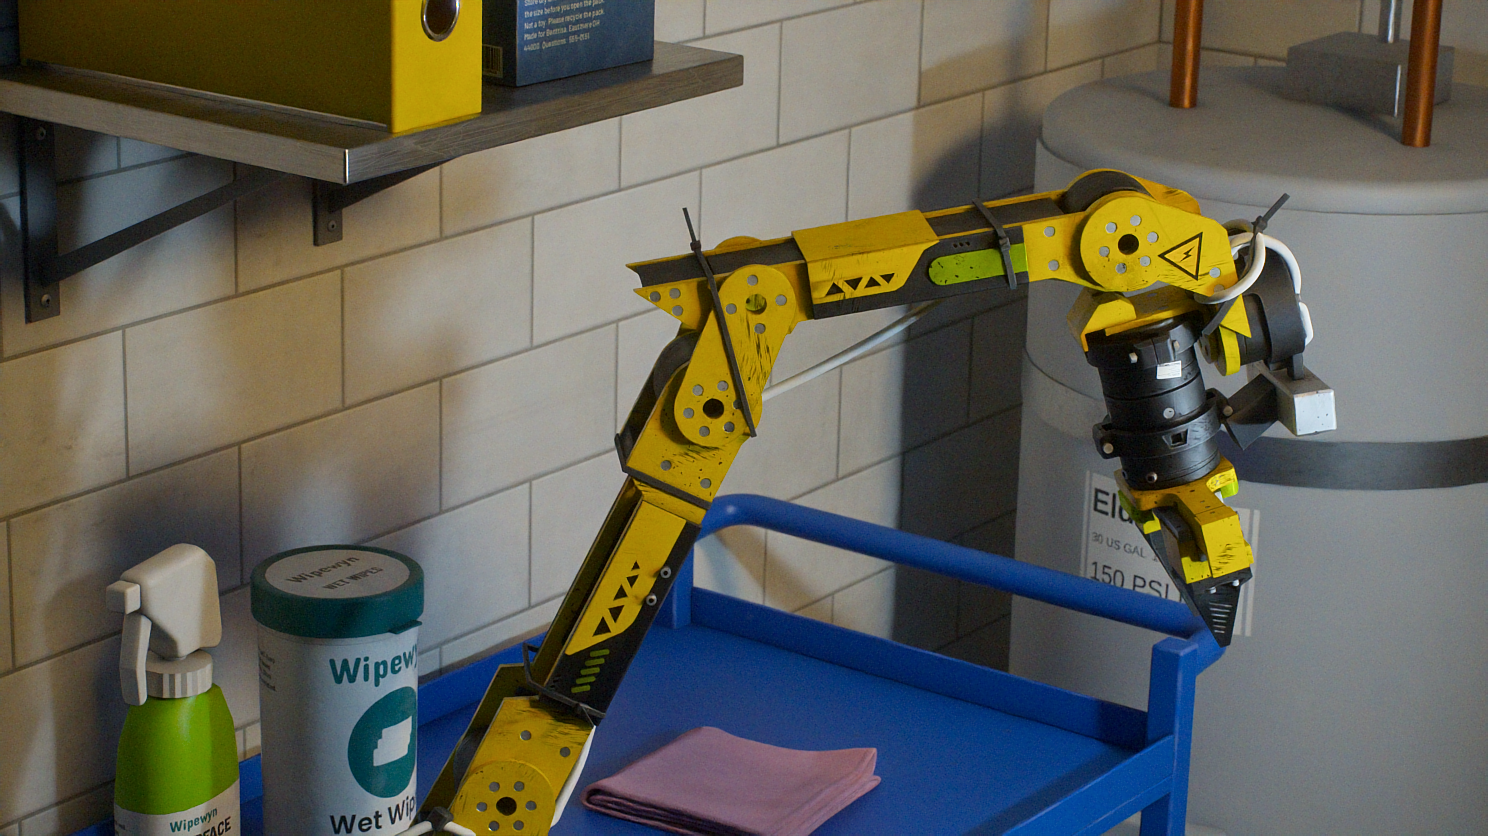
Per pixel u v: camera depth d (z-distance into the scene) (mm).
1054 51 2988
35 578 2112
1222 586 1948
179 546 1968
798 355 2754
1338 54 2676
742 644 2581
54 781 2161
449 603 2451
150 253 2137
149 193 2126
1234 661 2579
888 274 1879
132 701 1943
